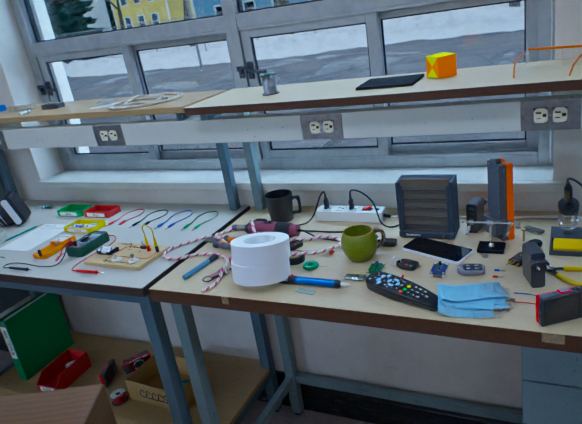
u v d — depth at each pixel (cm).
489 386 187.9
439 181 145.0
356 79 162.8
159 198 216.7
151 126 172.2
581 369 112.0
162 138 172.3
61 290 171.3
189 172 217.7
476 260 136.8
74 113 182.5
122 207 218.3
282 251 136.5
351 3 170.4
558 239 137.3
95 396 122.8
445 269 132.3
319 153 195.4
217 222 187.5
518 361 179.7
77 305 264.6
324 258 149.9
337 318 126.3
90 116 180.2
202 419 167.6
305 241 162.1
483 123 130.9
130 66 214.6
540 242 137.9
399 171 180.6
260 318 211.5
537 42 157.5
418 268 137.2
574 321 108.8
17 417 120.0
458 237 150.0
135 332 254.8
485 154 171.4
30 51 231.8
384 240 148.0
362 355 205.3
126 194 223.1
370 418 213.7
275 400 204.9
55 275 166.4
